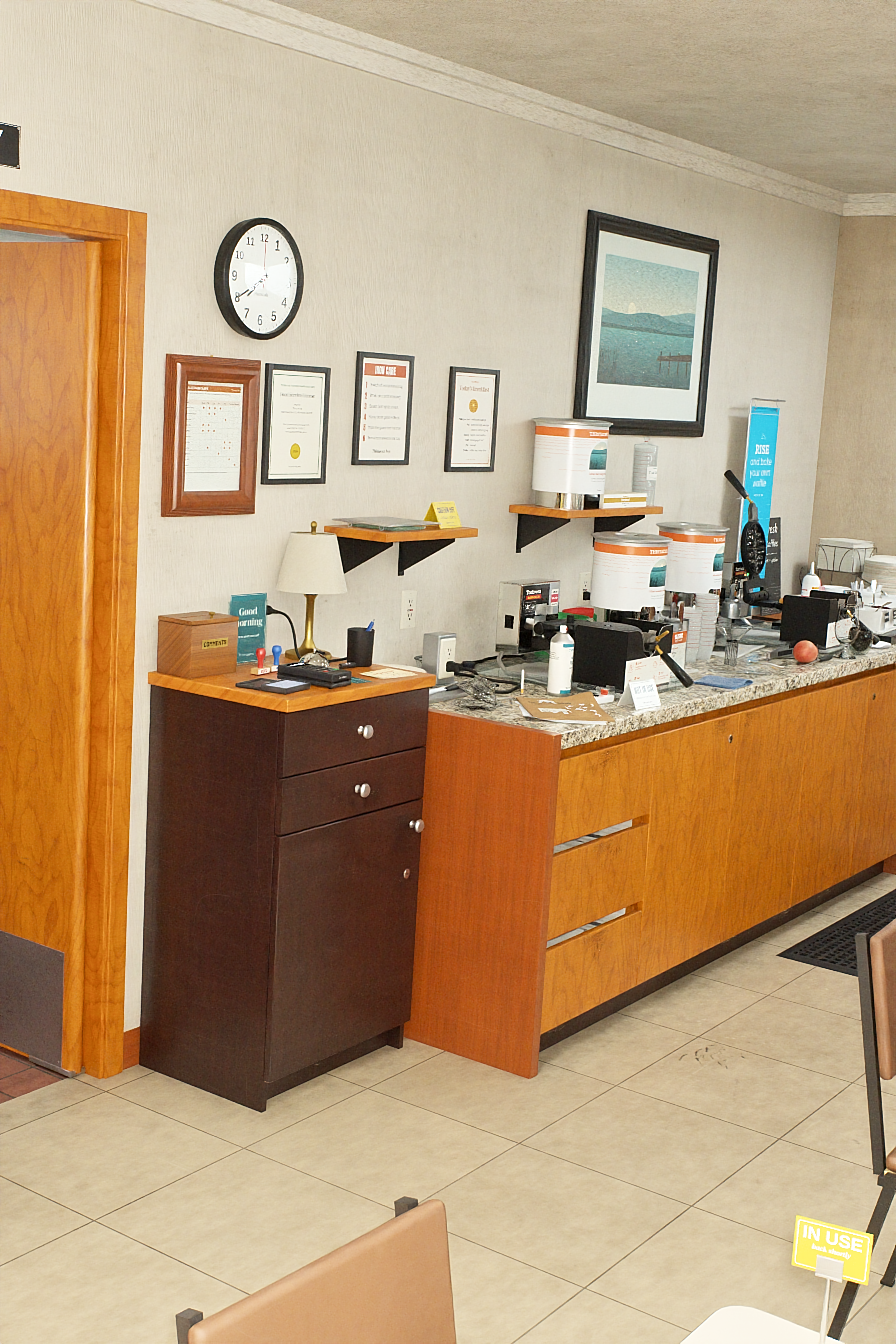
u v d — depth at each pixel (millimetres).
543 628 4980
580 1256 3460
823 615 5929
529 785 4251
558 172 5280
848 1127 4165
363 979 4275
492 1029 4394
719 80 4728
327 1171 3766
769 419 6589
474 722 4332
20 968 4235
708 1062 4525
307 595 4431
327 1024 4178
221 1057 4108
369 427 4677
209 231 4080
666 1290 3347
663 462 6104
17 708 4146
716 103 5088
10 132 3560
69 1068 4168
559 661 4721
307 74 4283
